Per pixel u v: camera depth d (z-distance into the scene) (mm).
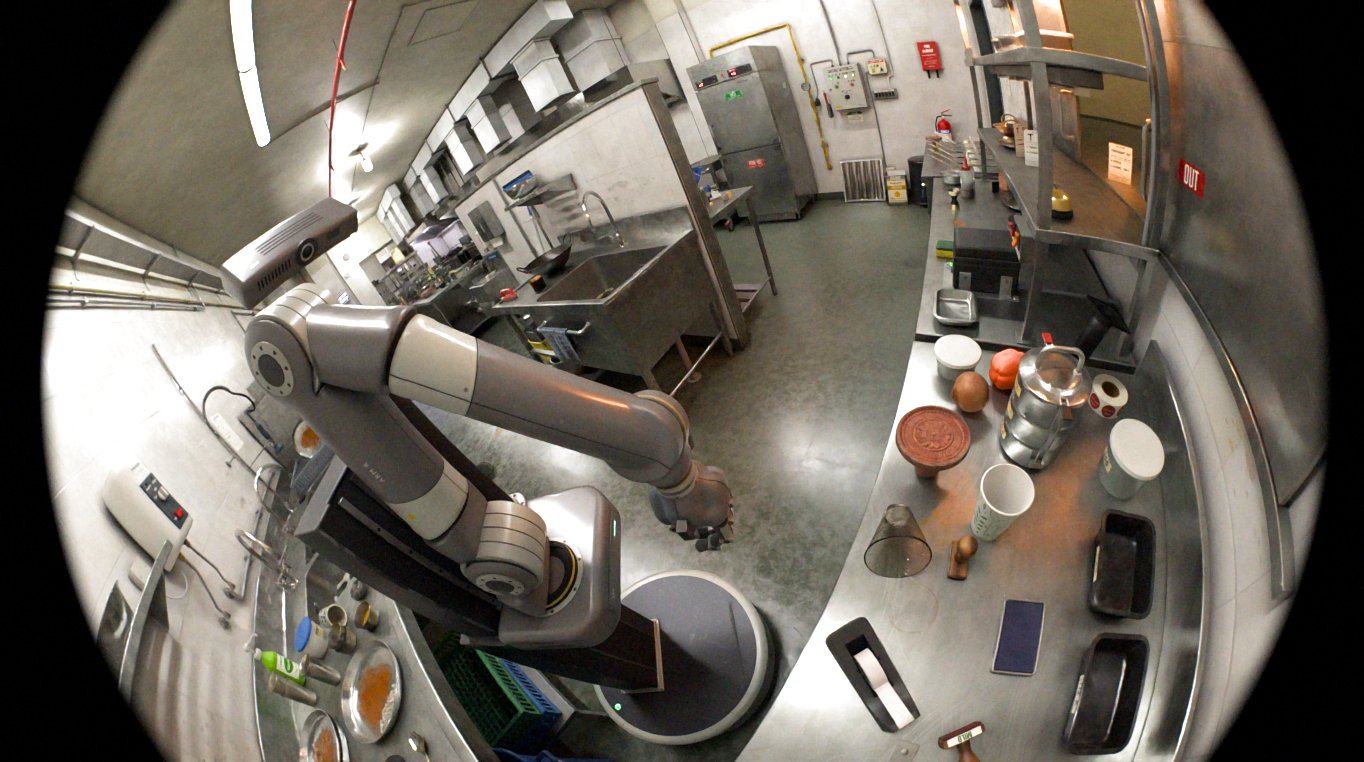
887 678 324
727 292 2169
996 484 404
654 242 1976
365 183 4837
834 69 2754
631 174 1838
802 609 1153
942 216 1145
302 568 934
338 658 568
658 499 485
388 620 646
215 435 955
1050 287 684
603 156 1832
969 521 442
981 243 711
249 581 690
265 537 990
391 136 3741
